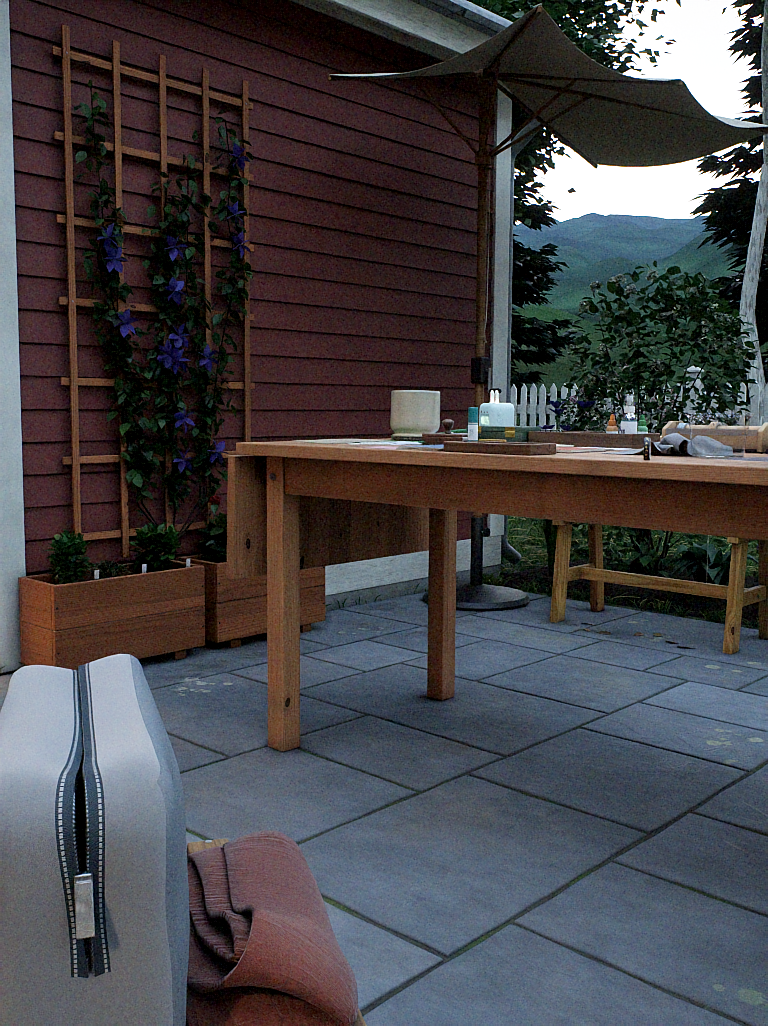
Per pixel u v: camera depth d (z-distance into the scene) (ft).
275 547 7.758
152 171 11.007
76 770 1.820
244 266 11.862
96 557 10.834
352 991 1.992
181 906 1.818
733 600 11.109
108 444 10.861
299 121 12.475
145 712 2.077
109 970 1.698
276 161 12.227
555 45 10.306
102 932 1.688
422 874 5.834
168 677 10.024
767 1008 4.552
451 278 14.813
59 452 10.442
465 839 6.310
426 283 14.403
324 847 6.184
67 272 10.252
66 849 1.642
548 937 5.169
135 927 1.690
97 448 10.763
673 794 7.069
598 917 5.351
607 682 9.942
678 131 13.909
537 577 15.297
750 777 7.407
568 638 11.832
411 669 10.387
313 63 12.582
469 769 7.545
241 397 12.117
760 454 6.275
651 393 14.695
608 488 5.731
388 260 13.786
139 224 10.919
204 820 6.574
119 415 10.810
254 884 2.272
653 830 6.488
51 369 10.298
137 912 1.687
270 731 7.954
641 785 7.232
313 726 8.520
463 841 6.281
